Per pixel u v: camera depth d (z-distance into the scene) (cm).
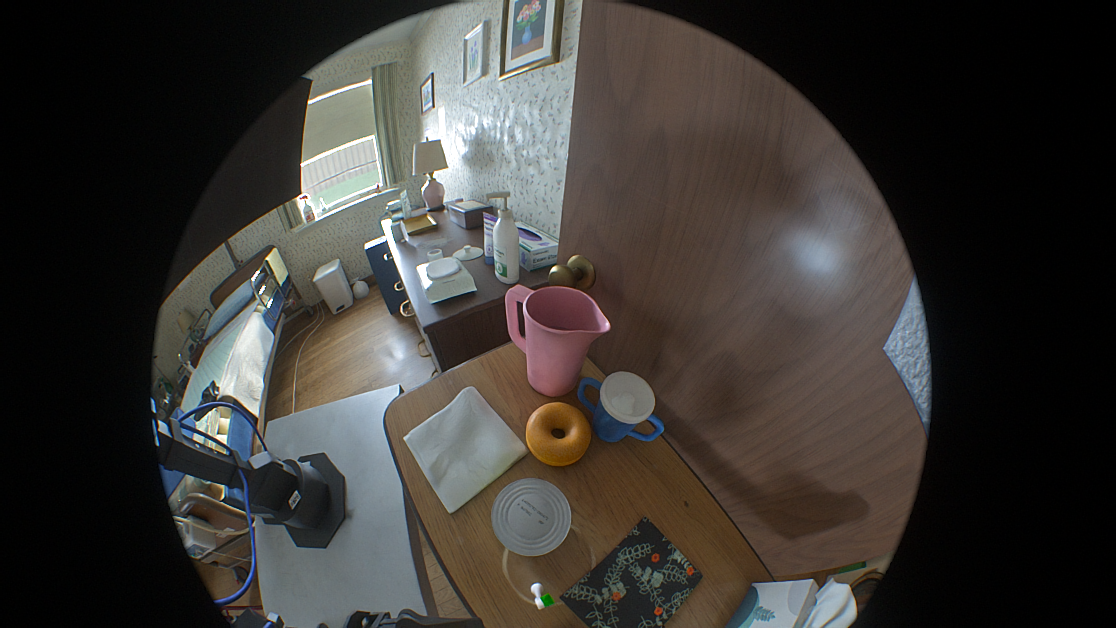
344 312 175.7
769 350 22.0
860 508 12.2
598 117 19.3
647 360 40.1
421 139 116.1
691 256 24.4
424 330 49.9
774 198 12.3
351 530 31.4
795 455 23.1
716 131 11.8
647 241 27.9
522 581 24.7
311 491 28.9
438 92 64.9
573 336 28.9
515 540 19.7
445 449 33.8
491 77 40.0
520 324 68.9
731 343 26.2
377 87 61.1
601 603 22.9
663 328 34.1
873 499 10.0
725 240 19.8
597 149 23.2
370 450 40.9
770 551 32.1
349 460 39.0
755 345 23.4
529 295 31.9
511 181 69.5
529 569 25.7
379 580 27.4
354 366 140.8
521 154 57.5
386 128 98.6
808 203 9.4
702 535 27.8
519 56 27.5
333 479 35.4
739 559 24.6
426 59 47.9
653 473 33.8
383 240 128.0
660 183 21.2
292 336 158.0
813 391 18.2
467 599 22.6
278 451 36.5
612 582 24.6
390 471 39.1
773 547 31.1
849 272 9.1
